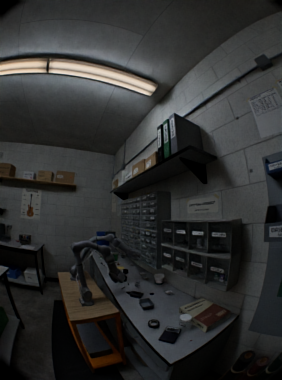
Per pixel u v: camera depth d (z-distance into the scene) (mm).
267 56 376
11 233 1849
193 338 389
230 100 728
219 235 637
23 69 674
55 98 1339
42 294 1502
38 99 1256
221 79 770
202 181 901
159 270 1260
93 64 963
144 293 927
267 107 501
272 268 421
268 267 443
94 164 3015
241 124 674
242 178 675
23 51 495
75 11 335
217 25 491
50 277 2082
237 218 678
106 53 880
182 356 275
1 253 1599
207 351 339
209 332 407
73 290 892
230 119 744
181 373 240
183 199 1103
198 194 969
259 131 571
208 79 886
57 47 656
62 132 2145
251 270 528
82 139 2468
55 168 2570
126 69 1104
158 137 1013
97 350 589
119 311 713
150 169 1084
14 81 797
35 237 2127
